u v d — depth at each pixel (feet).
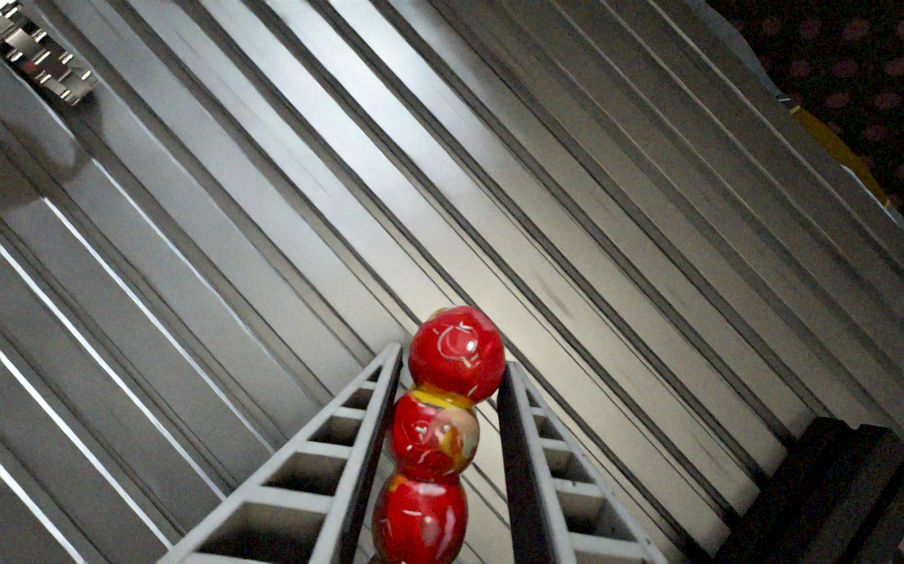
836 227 0.949
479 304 0.798
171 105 0.773
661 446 0.846
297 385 0.728
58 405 0.689
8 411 0.659
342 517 0.221
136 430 0.680
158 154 0.756
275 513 0.225
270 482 0.242
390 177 0.813
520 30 0.926
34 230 0.706
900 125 0.891
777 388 0.862
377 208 0.840
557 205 0.856
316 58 0.832
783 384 0.865
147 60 0.780
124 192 0.740
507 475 0.348
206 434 0.694
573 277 0.867
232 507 0.216
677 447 0.810
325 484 0.272
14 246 0.733
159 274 0.724
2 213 0.703
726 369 0.861
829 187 0.965
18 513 0.639
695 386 0.836
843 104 0.933
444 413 0.379
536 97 0.889
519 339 0.799
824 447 0.799
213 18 0.813
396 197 0.808
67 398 0.677
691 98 0.955
